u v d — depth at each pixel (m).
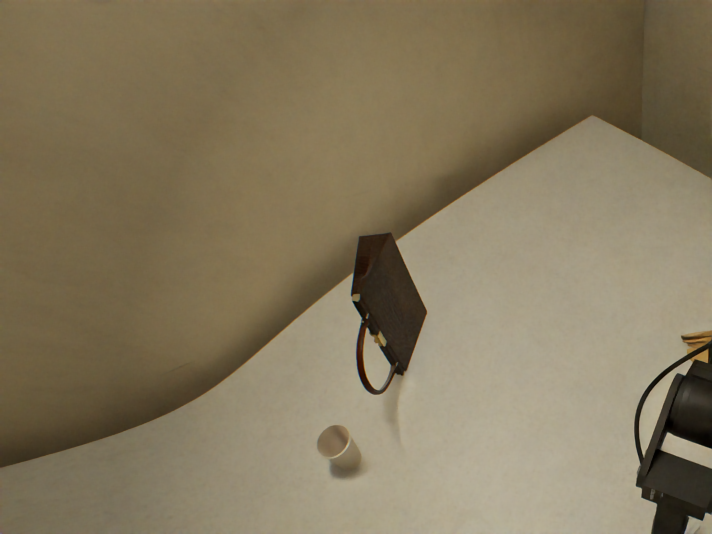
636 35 1.816
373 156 1.304
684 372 1.263
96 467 1.102
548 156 1.639
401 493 1.097
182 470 1.097
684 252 1.452
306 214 1.234
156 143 0.983
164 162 0.996
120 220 1.006
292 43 1.027
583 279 1.395
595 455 1.152
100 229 1.003
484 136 1.583
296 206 1.196
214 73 0.985
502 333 1.303
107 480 1.087
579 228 1.486
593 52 1.712
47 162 0.954
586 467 1.138
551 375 1.248
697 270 1.422
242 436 1.144
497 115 1.571
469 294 1.360
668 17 1.719
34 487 1.084
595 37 1.670
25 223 0.975
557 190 1.561
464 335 1.297
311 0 1.025
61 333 1.056
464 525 1.070
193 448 1.124
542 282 1.386
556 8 1.461
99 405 1.144
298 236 1.250
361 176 1.311
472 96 1.447
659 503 0.551
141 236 1.027
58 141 0.949
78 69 0.932
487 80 1.451
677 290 1.386
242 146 1.043
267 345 1.272
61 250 1.000
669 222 1.507
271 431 1.154
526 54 1.498
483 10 1.281
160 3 0.942
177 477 1.089
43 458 1.113
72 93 0.937
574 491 1.111
